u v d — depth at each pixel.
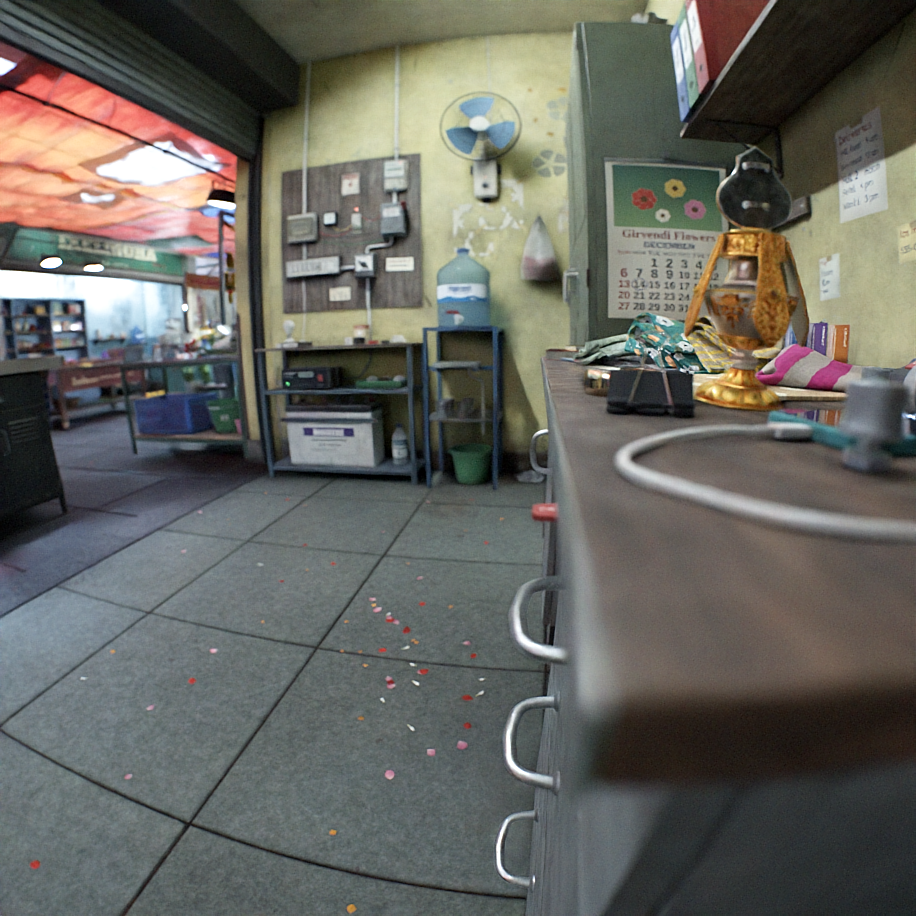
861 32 0.434
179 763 0.670
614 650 0.062
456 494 2.270
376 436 2.514
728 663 0.055
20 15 0.804
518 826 0.587
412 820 0.602
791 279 0.275
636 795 0.099
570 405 0.306
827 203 0.729
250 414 2.809
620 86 1.033
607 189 1.122
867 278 0.648
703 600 0.072
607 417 0.258
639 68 1.006
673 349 0.650
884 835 0.072
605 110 1.062
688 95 0.846
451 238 2.347
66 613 1.106
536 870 0.339
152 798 0.579
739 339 0.284
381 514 2.012
